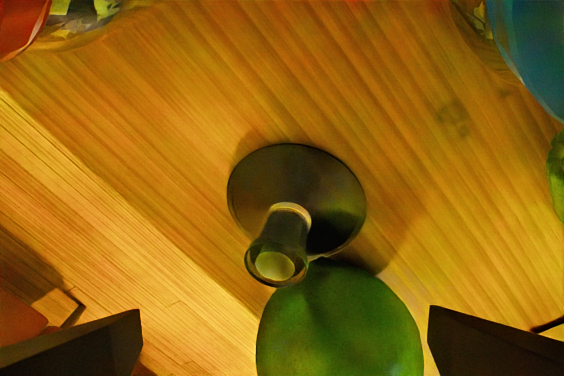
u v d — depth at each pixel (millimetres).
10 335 1299
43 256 1446
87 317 1620
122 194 196
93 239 1349
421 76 140
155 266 1371
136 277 1423
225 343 1556
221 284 220
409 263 189
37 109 176
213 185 183
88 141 181
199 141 171
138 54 154
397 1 128
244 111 159
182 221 199
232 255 206
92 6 97
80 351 71
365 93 147
